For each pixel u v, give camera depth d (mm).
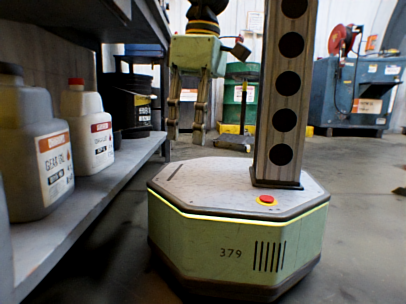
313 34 528
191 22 392
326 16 3771
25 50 1009
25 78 1007
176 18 3768
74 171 693
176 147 2427
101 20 661
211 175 702
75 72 1428
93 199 545
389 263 721
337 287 614
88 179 679
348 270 678
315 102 3578
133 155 981
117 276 640
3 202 253
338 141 3054
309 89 555
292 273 536
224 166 803
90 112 706
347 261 717
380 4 3675
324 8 3742
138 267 680
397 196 1245
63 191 518
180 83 413
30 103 419
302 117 571
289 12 525
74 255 718
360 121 3400
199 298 575
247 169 774
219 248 498
